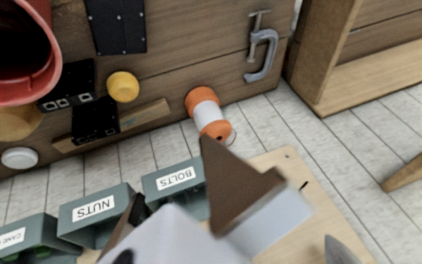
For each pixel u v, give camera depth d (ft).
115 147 2.102
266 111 2.199
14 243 1.194
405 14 2.187
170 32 1.518
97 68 1.530
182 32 1.546
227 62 1.872
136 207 0.501
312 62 1.912
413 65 2.297
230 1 1.501
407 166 1.394
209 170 0.348
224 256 0.177
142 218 1.421
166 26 1.479
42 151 1.902
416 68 2.267
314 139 1.957
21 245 1.187
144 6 1.345
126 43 1.397
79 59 1.445
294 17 3.212
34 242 1.190
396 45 2.506
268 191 0.209
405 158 1.775
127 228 0.445
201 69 1.834
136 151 2.052
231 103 2.307
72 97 1.244
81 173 1.964
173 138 2.104
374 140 1.897
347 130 1.982
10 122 1.257
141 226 0.172
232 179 0.280
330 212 1.547
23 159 1.783
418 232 1.461
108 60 1.515
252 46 1.765
